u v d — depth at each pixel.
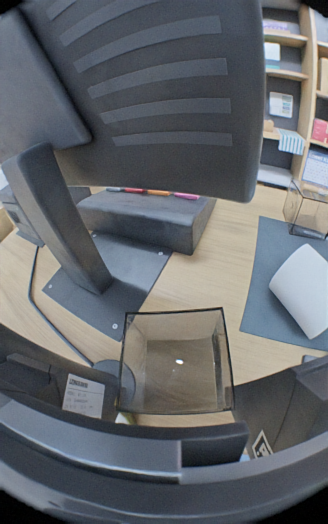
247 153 0.084
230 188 0.113
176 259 0.270
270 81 0.913
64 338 0.192
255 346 0.166
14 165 0.102
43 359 0.070
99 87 0.072
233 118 0.069
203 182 0.119
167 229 0.252
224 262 0.253
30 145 0.125
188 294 0.227
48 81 0.063
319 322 0.120
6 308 0.240
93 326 0.204
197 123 0.080
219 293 0.221
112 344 0.192
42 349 0.075
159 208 0.263
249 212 0.326
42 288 0.256
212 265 0.253
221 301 0.213
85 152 0.131
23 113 0.088
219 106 0.066
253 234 0.284
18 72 0.053
